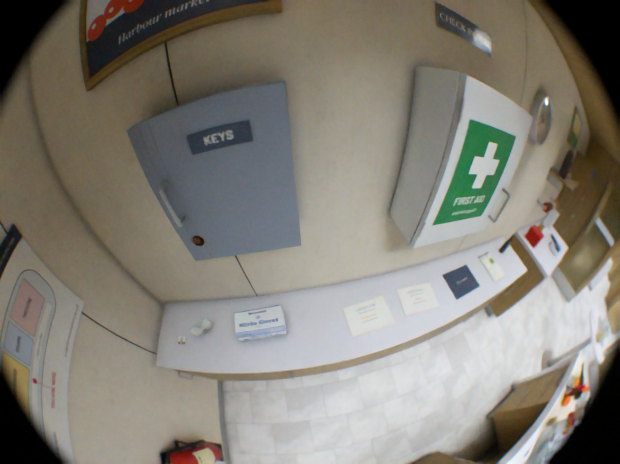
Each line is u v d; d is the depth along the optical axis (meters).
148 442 0.288
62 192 0.290
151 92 0.261
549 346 0.723
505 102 0.206
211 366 0.646
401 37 0.251
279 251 0.694
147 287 0.748
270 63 0.290
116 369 0.386
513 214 0.850
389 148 0.469
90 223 0.429
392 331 0.728
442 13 0.170
